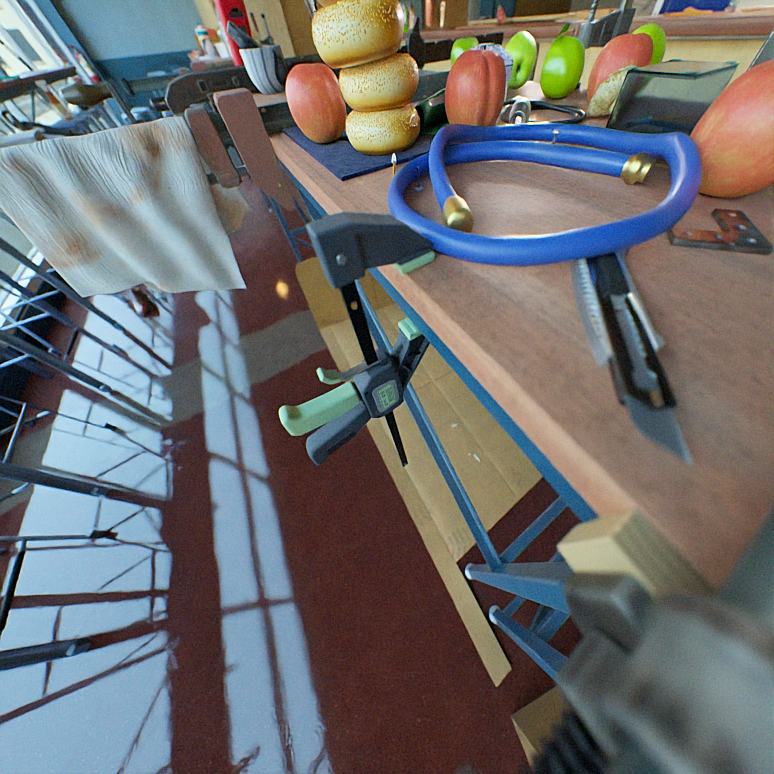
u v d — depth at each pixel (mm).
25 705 812
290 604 917
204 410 1419
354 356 1575
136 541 1063
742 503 90
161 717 781
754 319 140
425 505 1071
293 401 1419
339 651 841
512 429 162
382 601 907
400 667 812
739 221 190
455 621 866
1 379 1509
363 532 1033
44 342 1670
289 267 2227
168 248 468
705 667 51
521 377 127
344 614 893
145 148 388
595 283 150
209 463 1240
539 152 282
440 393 1381
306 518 1075
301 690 796
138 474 1229
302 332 1738
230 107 404
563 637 829
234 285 557
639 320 131
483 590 908
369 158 331
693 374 122
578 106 448
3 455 1301
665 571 81
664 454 102
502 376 131
